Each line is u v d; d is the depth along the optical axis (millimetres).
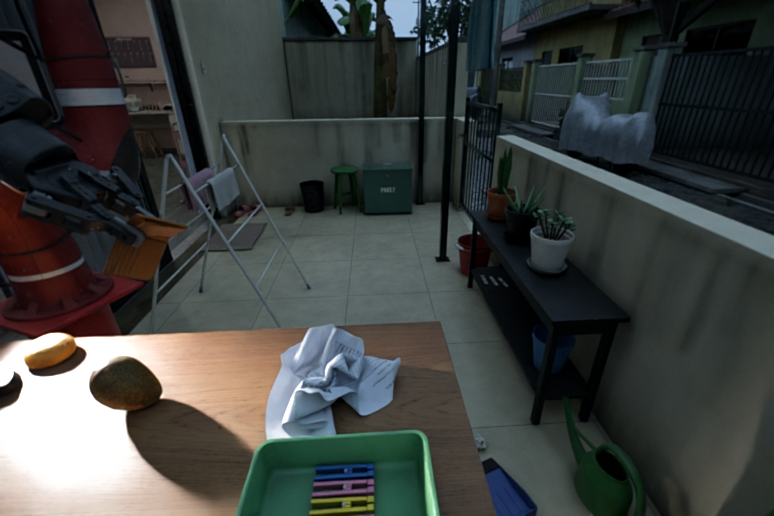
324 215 3621
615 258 1282
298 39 6191
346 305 2171
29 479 459
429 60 5096
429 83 5171
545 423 1415
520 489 1158
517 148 2114
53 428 527
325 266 2628
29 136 405
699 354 959
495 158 2501
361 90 6621
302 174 3755
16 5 626
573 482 1208
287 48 6263
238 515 372
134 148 793
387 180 3466
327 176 3780
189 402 567
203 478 458
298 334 716
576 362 1564
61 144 426
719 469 914
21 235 761
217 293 2308
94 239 2102
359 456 463
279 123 3530
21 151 397
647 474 1166
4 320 810
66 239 841
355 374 579
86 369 635
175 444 502
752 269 815
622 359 1265
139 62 6174
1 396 582
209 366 638
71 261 848
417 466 462
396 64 5974
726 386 887
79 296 867
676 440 1045
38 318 805
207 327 1990
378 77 5897
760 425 811
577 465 1215
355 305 2170
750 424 833
